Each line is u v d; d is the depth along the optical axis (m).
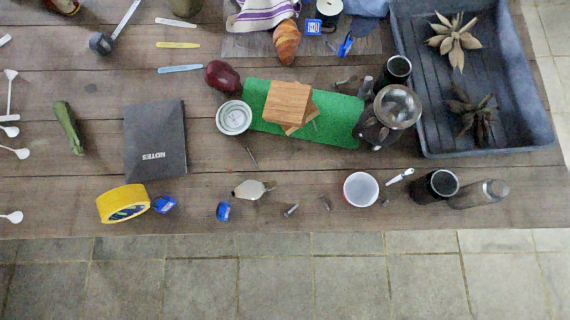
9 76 0.829
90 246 1.490
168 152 0.772
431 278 1.437
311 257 1.468
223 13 0.904
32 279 1.451
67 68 0.856
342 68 0.850
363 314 1.396
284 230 0.727
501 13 0.856
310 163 0.774
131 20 0.900
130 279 1.446
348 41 0.821
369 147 0.756
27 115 0.817
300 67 0.852
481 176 0.760
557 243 1.478
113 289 1.435
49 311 1.412
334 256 1.469
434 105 0.811
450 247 1.476
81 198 0.753
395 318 1.391
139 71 0.852
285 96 0.734
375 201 0.745
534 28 1.822
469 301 1.409
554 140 0.733
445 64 0.848
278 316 1.397
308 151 0.783
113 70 0.854
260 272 1.450
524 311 1.397
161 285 1.439
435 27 0.860
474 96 0.820
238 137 0.795
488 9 0.894
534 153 0.777
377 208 0.740
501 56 0.853
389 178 0.761
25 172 0.773
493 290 1.422
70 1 0.878
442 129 0.794
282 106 0.730
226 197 0.750
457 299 1.411
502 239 1.484
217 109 0.818
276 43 0.841
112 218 0.694
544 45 1.788
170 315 1.401
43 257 1.478
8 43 0.880
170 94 0.831
